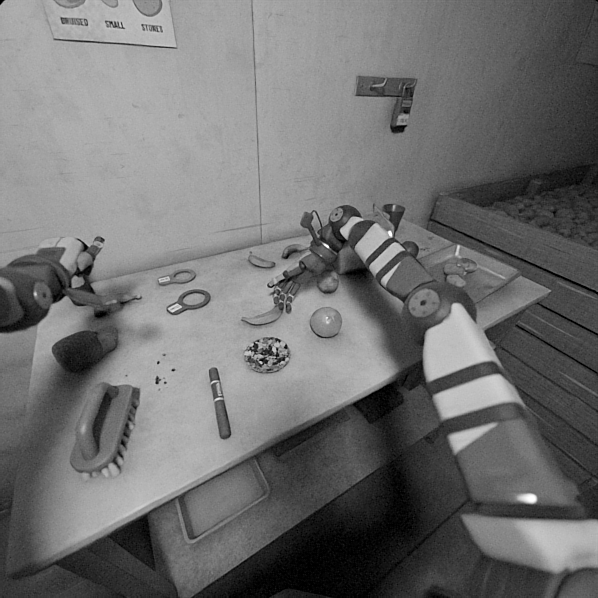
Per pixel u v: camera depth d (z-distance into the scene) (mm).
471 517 266
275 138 802
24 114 544
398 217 1027
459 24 889
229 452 431
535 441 252
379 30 781
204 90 662
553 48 1149
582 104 1477
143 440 439
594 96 1492
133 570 534
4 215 609
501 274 842
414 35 837
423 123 1032
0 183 579
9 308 277
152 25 560
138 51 574
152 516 912
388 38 805
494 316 708
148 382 520
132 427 448
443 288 362
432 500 1176
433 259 881
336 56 763
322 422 1050
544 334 1045
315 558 1019
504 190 1454
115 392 441
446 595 221
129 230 746
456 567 1016
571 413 1045
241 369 552
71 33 515
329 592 954
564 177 1711
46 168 601
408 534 1084
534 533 214
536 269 1009
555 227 1190
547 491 230
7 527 1047
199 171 752
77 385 509
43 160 592
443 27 868
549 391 1086
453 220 1215
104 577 472
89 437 365
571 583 198
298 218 991
